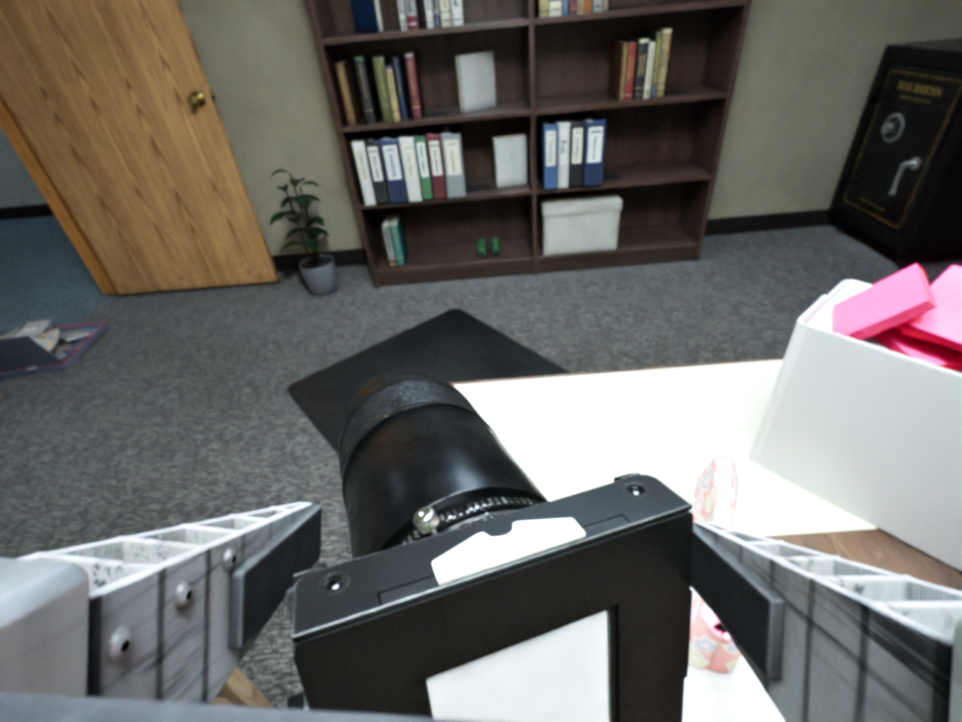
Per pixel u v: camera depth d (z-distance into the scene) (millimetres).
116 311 2732
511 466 132
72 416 1996
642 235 2764
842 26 2324
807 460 542
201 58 2332
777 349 1990
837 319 494
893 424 459
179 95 2272
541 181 2482
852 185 2593
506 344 2166
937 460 445
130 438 1859
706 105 2399
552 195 2627
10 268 3392
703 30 2291
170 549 65
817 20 2307
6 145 4011
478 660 85
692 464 603
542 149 2346
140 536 70
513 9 2223
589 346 2109
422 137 2256
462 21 2024
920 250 2300
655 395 710
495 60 2340
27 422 1988
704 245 2826
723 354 1991
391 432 149
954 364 426
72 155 2415
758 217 2872
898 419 454
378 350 2207
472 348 2162
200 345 2367
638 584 90
